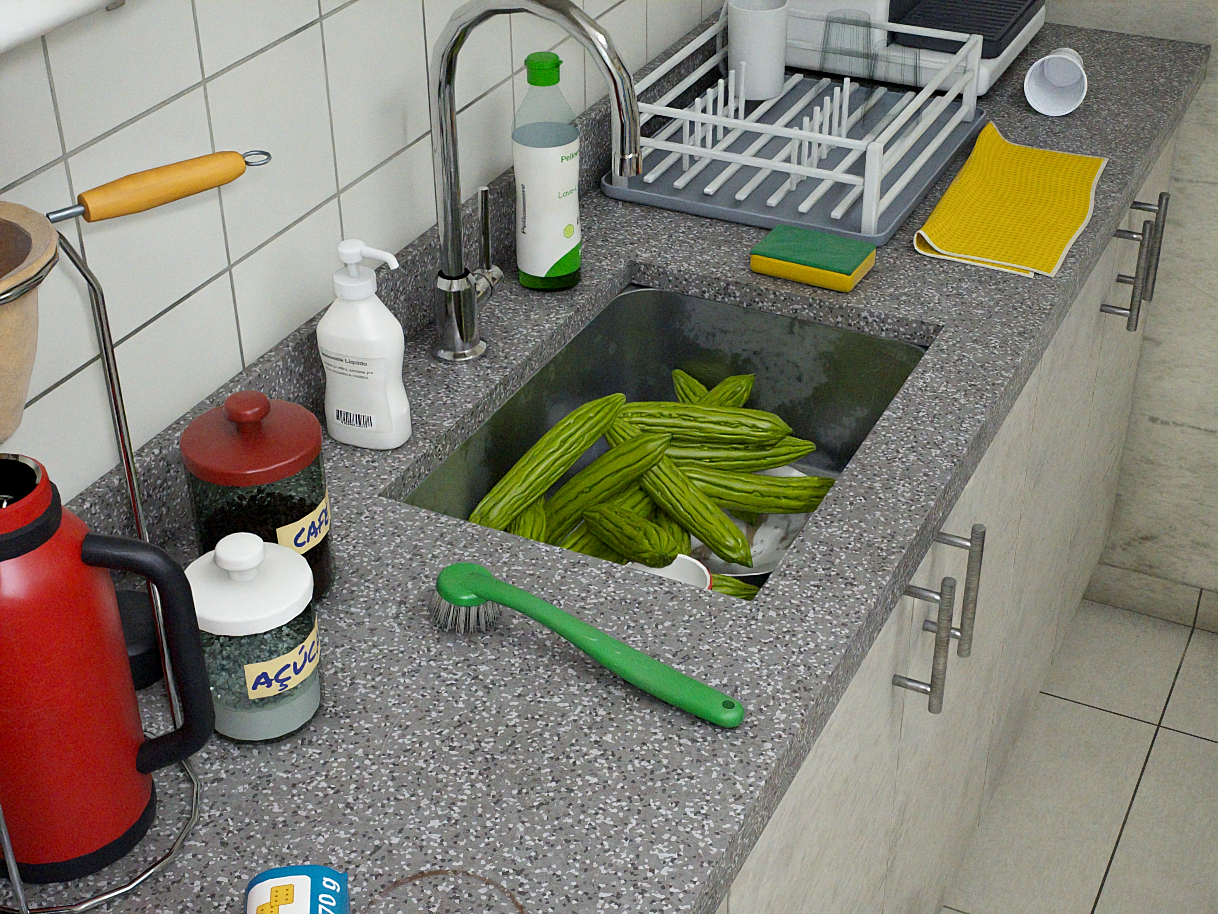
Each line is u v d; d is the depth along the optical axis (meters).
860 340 1.692
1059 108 2.072
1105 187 1.895
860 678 1.410
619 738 1.176
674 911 1.048
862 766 1.491
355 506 1.407
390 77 1.527
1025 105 2.091
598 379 1.754
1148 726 2.490
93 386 1.270
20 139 1.149
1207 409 2.499
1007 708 2.144
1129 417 2.550
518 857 1.087
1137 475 2.599
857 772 1.479
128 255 1.272
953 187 1.854
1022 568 2.003
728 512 1.711
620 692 1.215
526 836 1.101
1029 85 2.070
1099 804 2.363
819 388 1.735
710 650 1.251
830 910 1.508
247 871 1.080
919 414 1.513
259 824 1.113
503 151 1.741
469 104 1.660
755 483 1.644
